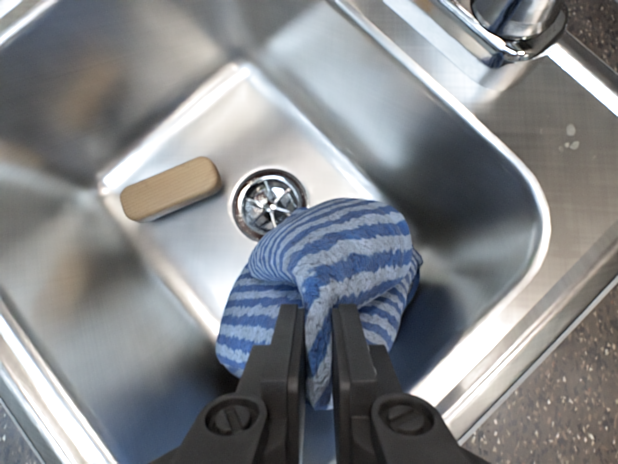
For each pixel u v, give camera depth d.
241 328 0.187
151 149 0.353
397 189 0.316
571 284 0.173
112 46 0.265
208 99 0.359
